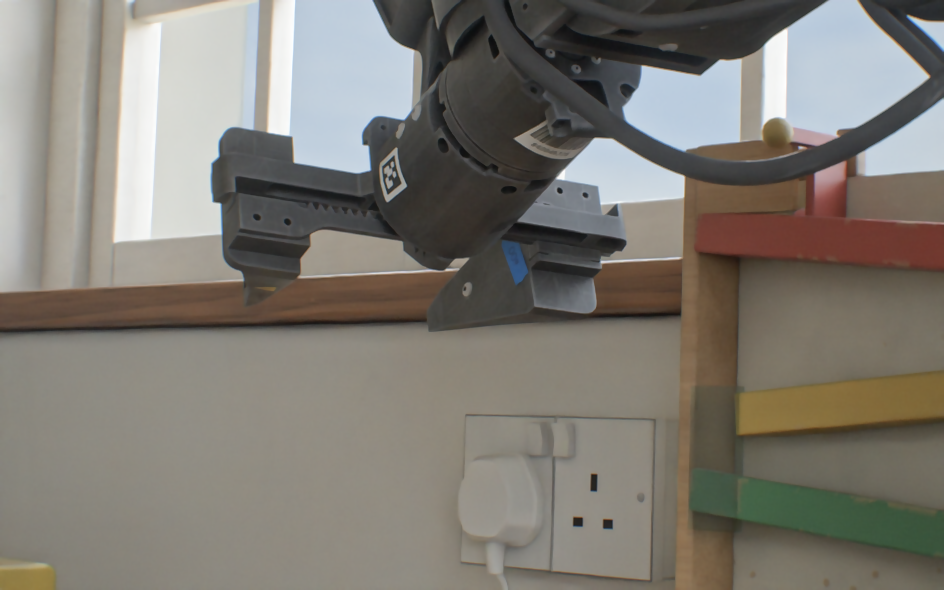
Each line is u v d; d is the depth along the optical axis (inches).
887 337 34.10
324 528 50.82
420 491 48.43
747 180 22.72
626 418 42.74
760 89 54.19
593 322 45.19
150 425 56.57
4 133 76.18
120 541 57.08
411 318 49.21
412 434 48.82
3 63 76.30
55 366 60.31
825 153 22.05
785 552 35.18
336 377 51.04
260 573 52.47
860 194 34.76
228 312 52.86
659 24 24.08
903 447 33.66
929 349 33.48
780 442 35.48
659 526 41.62
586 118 24.73
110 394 58.12
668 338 43.33
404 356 49.29
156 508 56.00
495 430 45.01
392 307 48.27
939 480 33.11
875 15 23.77
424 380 48.69
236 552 53.27
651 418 41.81
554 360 45.67
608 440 42.58
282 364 52.63
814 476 34.90
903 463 33.64
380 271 64.07
